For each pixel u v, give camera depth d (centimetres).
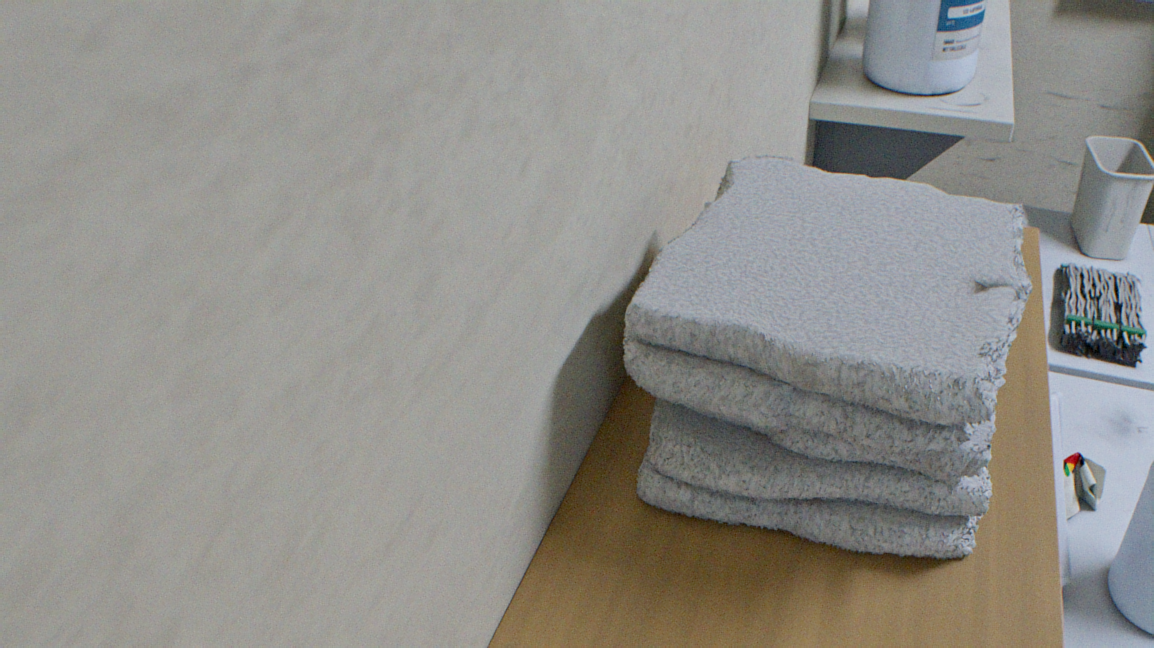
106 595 16.3
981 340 32.9
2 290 13.3
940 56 96.0
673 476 37.9
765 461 36.5
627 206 42.6
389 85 22.3
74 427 15.0
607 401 44.6
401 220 23.9
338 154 20.8
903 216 40.2
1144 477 139.4
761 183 43.2
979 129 94.9
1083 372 160.9
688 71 49.1
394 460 25.7
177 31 15.6
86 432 15.2
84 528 15.5
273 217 19.0
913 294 35.4
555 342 36.5
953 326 33.6
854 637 34.2
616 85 38.4
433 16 23.7
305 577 22.4
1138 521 113.7
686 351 36.1
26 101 13.1
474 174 27.5
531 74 30.1
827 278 36.4
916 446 32.6
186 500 17.9
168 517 17.5
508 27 27.9
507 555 35.2
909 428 32.7
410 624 28.3
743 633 34.6
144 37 15.0
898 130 105.8
